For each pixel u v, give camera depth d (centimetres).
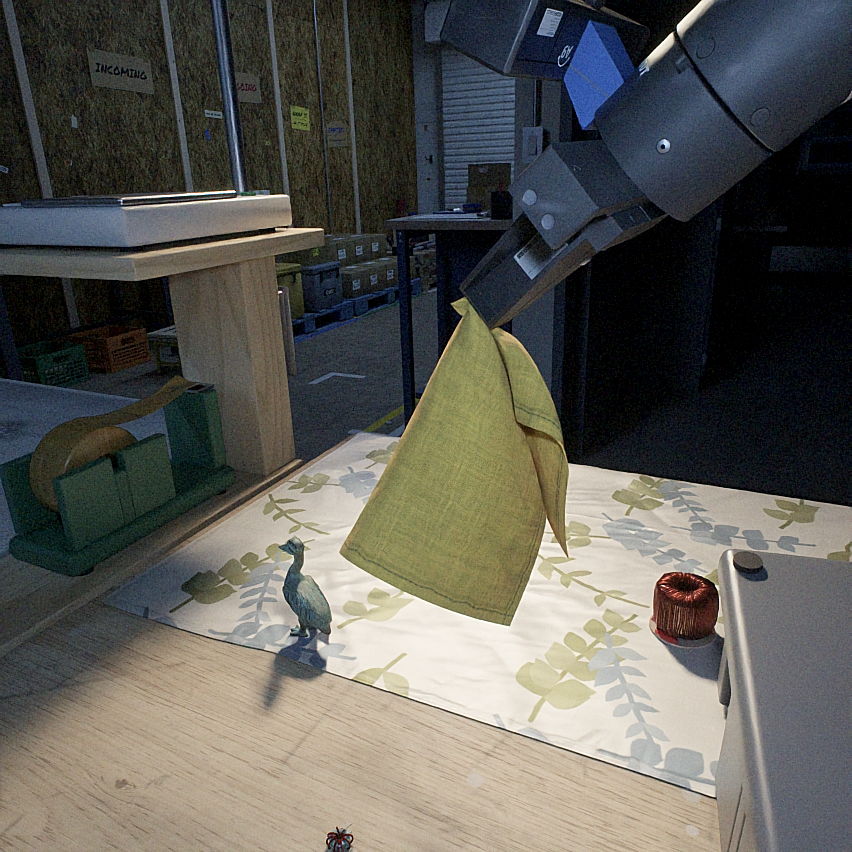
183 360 82.1
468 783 40.4
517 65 23.2
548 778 40.5
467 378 32.8
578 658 50.1
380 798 39.6
